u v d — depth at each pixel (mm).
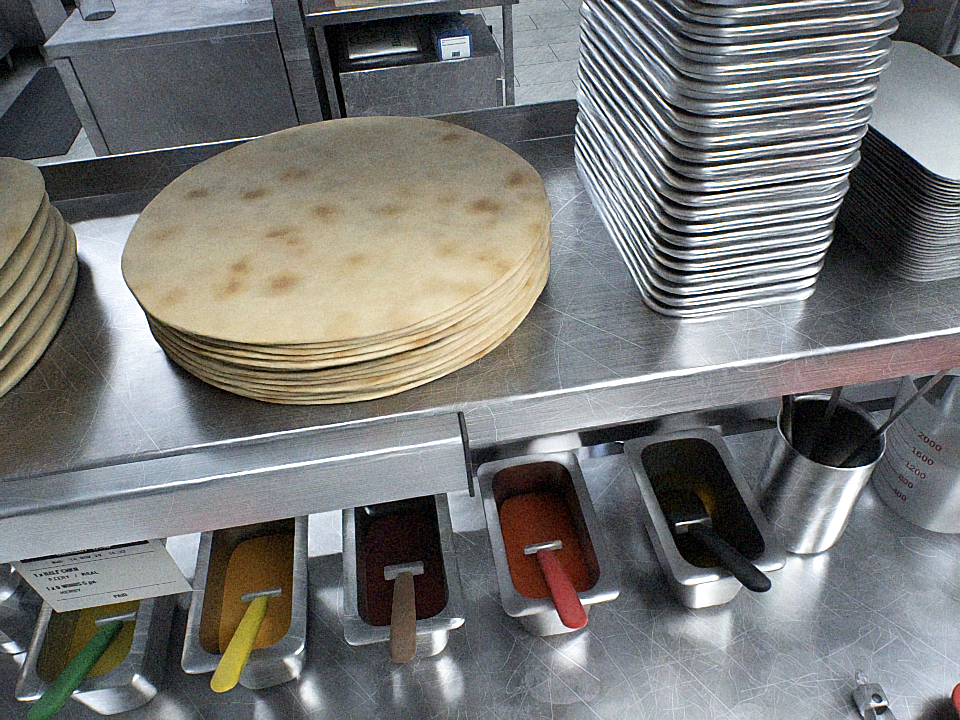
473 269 368
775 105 318
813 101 319
